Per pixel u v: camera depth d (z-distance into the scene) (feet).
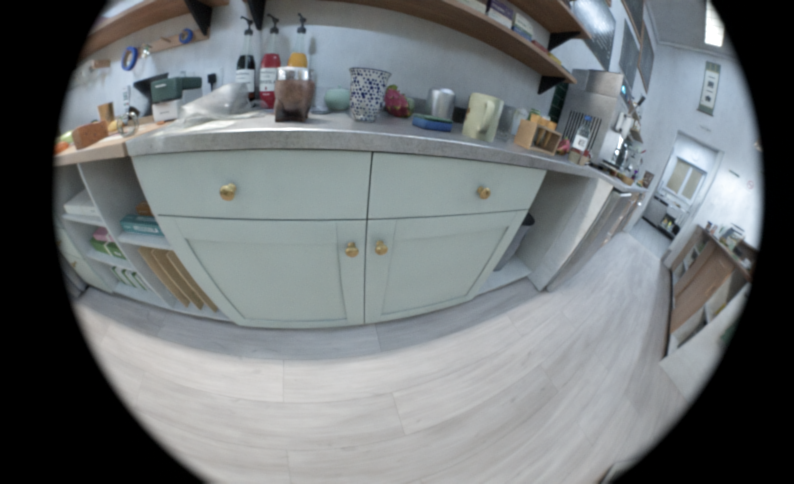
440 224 1.634
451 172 1.386
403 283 2.001
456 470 0.714
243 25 1.309
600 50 2.797
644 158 5.793
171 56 0.999
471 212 1.682
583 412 0.998
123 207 0.723
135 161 0.512
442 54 2.293
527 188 1.794
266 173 0.977
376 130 1.103
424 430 1.221
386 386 1.726
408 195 1.375
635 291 3.125
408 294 2.172
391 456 0.887
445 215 1.622
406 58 2.209
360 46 1.970
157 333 0.912
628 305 2.729
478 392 1.688
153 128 0.694
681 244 3.475
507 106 2.507
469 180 1.479
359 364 1.944
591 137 2.626
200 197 0.861
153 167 0.610
